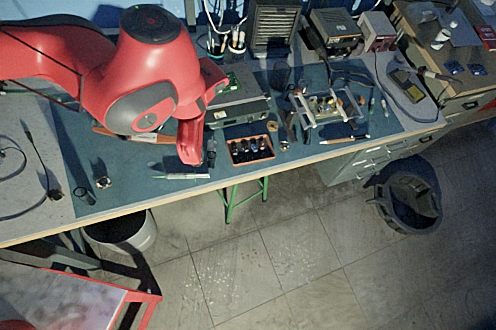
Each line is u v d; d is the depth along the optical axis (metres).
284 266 1.603
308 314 1.536
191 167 0.860
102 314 0.740
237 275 1.518
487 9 1.593
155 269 1.424
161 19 0.353
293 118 0.940
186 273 1.455
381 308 1.658
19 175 0.732
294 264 1.623
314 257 1.671
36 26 0.353
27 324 0.692
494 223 2.152
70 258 1.062
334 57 1.209
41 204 0.719
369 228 1.846
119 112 0.363
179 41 0.359
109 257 1.392
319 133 1.042
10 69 0.344
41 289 0.729
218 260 1.522
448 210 2.083
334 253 1.714
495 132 2.583
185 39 0.370
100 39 0.382
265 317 1.474
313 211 1.786
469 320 1.780
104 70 0.353
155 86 0.376
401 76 1.250
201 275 1.470
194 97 0.462
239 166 0.904
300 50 1.190
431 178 2.161
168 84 0.389
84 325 0.722
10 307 0.702
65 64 0.358
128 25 0.339
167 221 1.529
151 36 0.341
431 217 1.886
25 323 0.692
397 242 1.862
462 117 1.671
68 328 0.713
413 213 1.973
